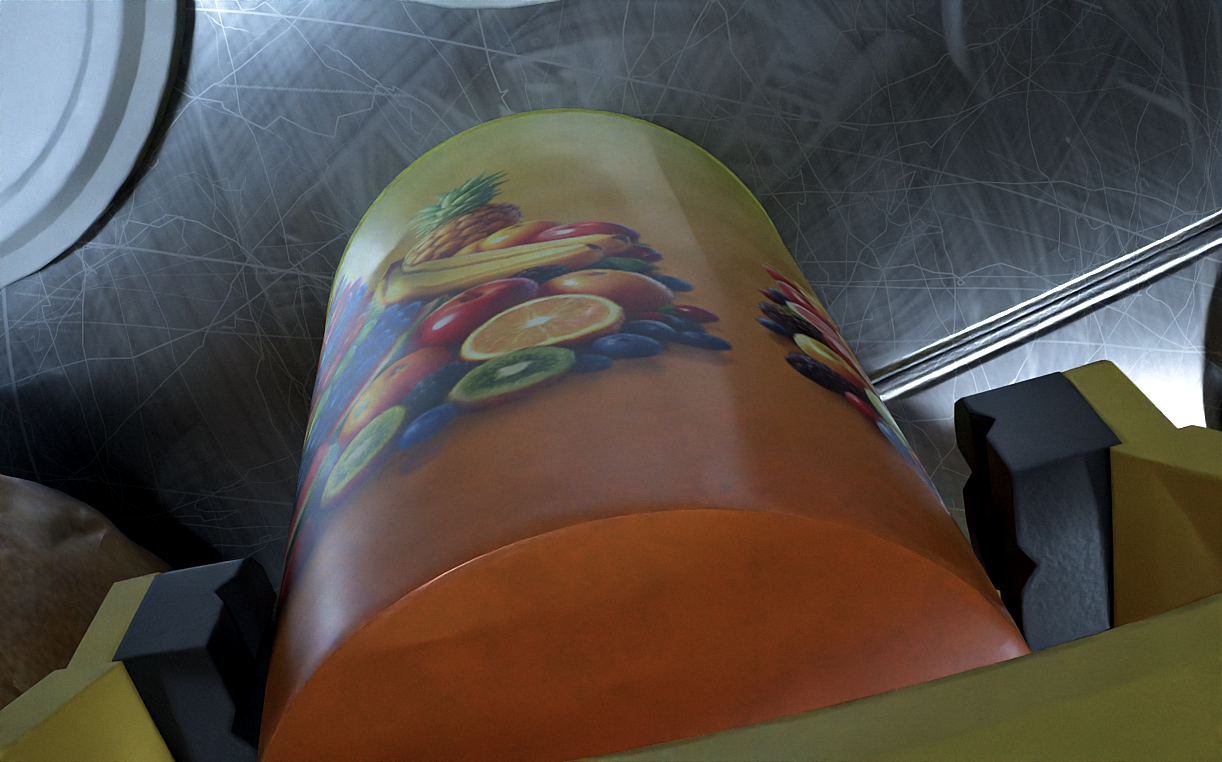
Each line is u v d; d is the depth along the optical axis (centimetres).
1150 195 20.7
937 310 21.0
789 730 5.6
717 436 8.6
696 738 5.7
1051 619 9.3
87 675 8.9
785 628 8.0
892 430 10.9
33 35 16.6
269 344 19.8
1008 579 9.6
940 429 21.8
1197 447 8.3
